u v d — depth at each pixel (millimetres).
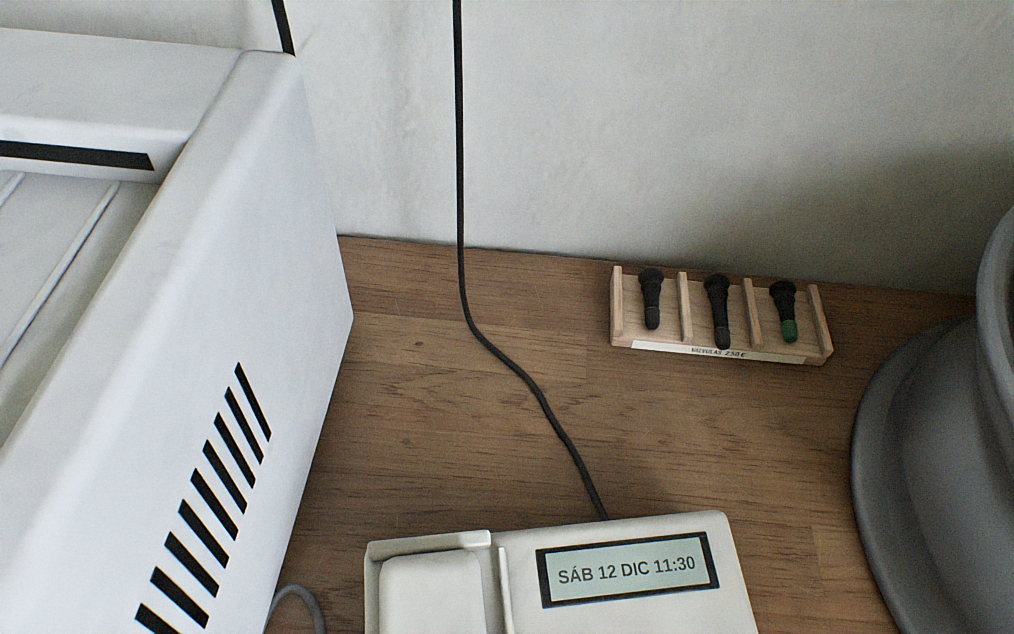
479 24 406
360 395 450
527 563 340
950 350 412
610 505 410
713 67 414
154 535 229
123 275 232
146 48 320
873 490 411
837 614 377
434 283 513
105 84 302
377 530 395
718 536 352
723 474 426
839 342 495
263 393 316
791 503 416
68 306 260
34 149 294
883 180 468
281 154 310
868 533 396
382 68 435
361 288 507
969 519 345
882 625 374
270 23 418
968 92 412
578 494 414
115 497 203
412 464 421
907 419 411
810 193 482
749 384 469
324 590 373
